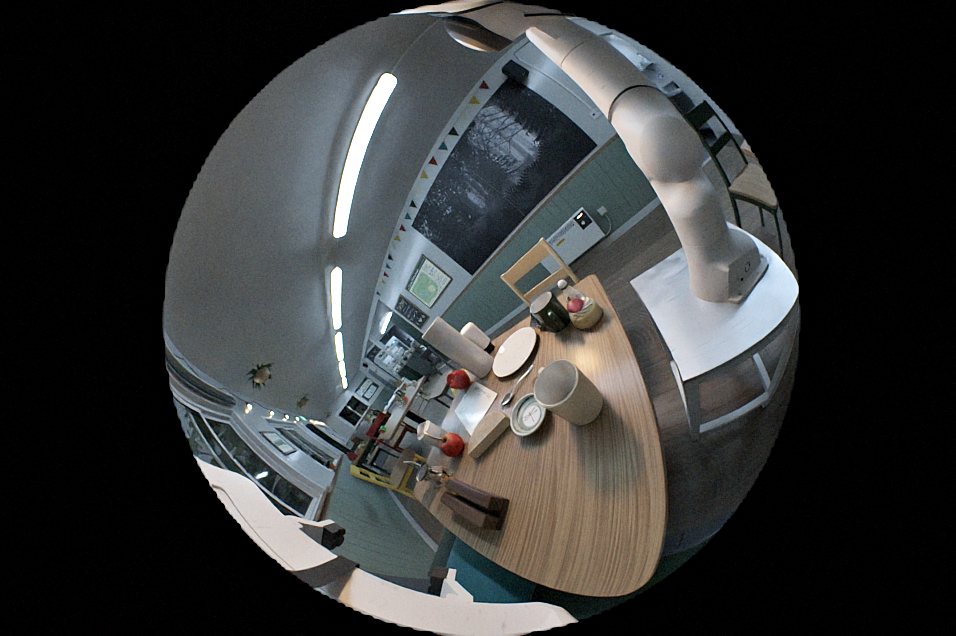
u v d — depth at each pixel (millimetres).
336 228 1342
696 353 205
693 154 73
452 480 306
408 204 2166
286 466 695
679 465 332
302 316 1690
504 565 125
